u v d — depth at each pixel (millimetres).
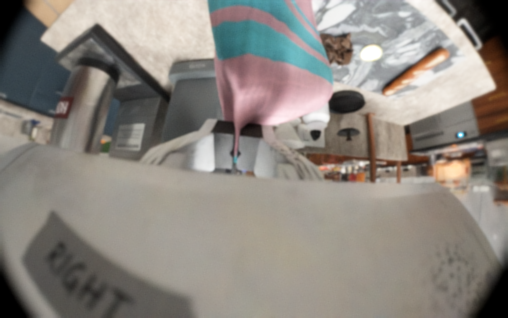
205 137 51
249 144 57
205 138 51
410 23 109
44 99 379
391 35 156
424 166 1896
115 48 201
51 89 419
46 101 401
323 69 83
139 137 421
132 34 197
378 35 171
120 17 144
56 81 443
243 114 58
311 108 83
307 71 71
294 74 65
